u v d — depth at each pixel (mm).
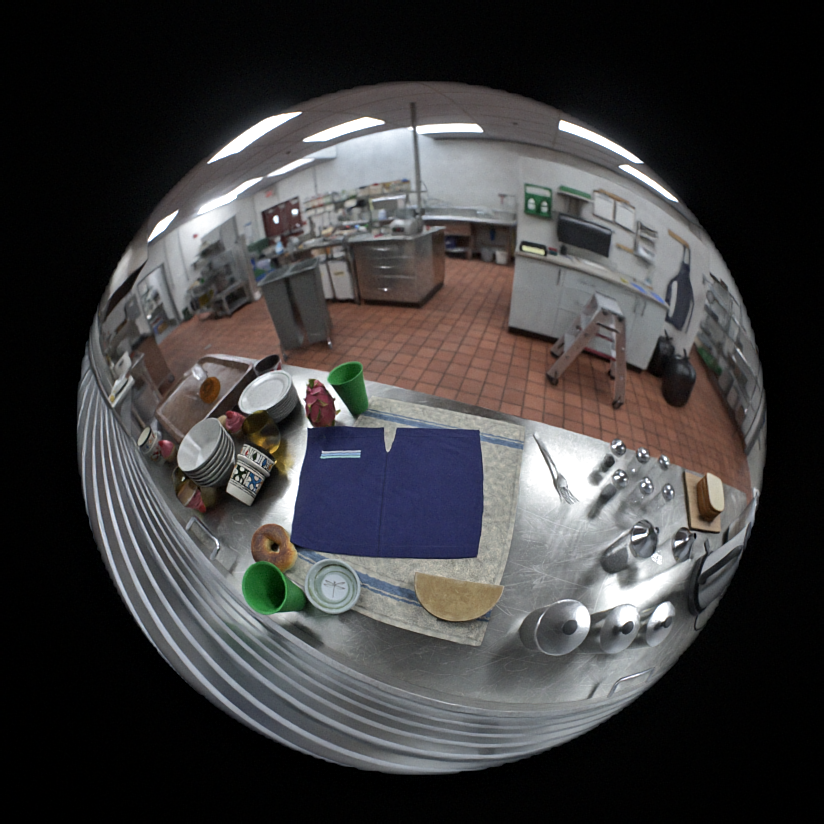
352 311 3091
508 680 256
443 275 3405
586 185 1325
